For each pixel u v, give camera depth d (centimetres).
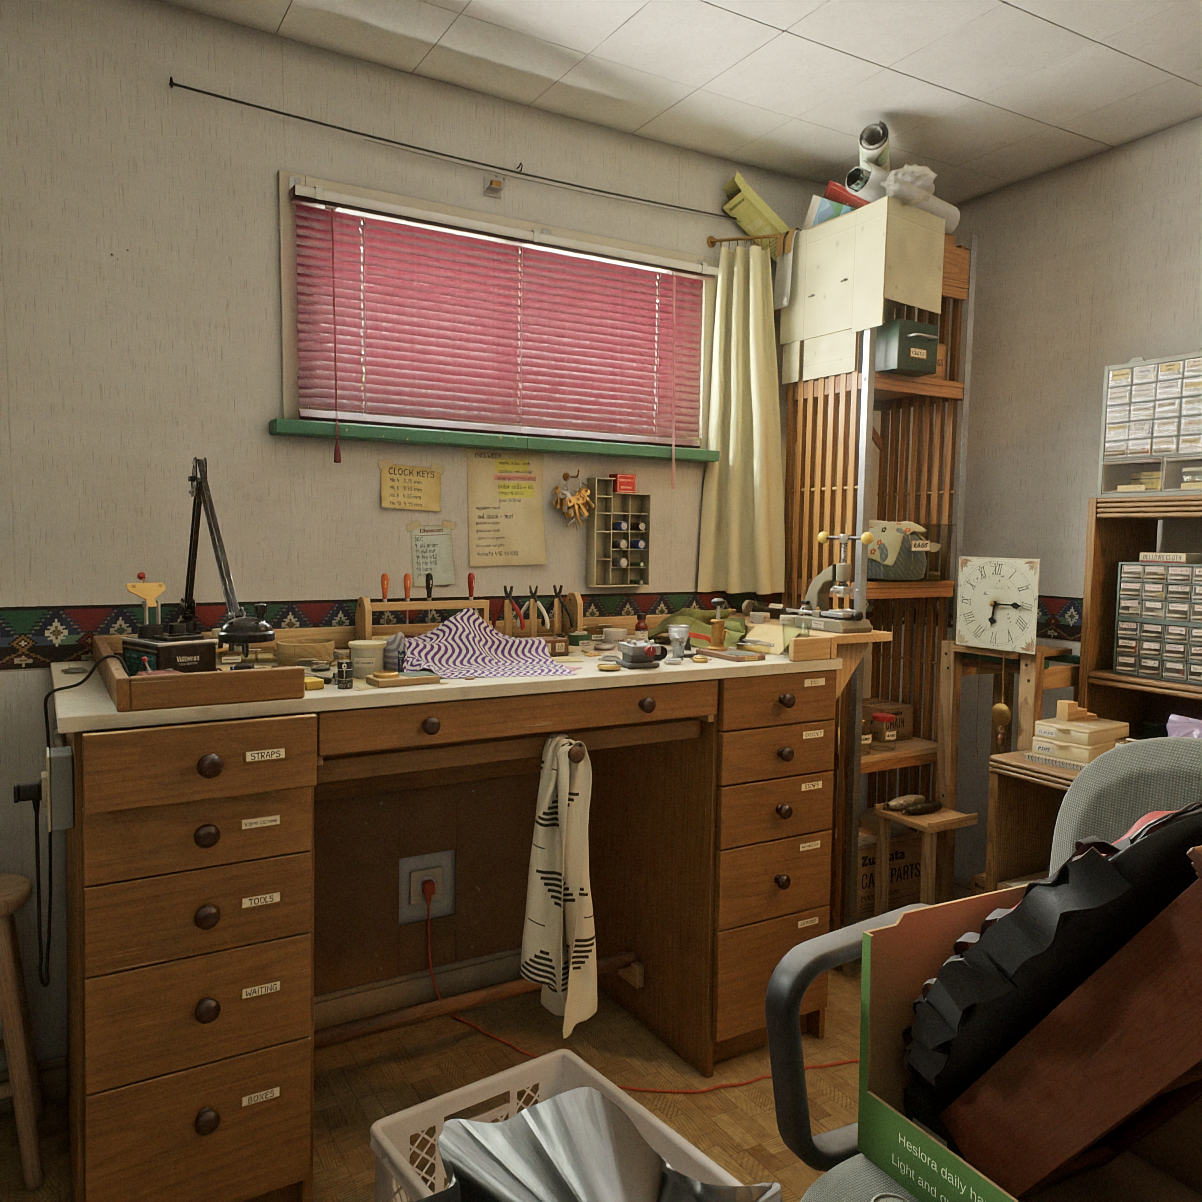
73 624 198.6
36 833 147.9
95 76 194.4
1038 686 239.1
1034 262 285.7
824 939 116.4
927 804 255.9
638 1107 163.8
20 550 193.1
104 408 198.7
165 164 201.5
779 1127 115.4
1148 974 85.7
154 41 199.2
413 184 228.2
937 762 264.6
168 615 207.5
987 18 200.0
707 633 242.0
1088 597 241.5
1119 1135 105.1
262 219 211.7
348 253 217.4
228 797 154.2
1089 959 92.3
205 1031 155.2
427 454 234.4
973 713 307.3
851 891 259.6
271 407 215.2
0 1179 179.1
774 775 213.4
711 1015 211.3
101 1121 148.5
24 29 188.1
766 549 270.0
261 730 152.2
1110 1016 89.0
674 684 197.9
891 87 229.7
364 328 219.8
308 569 221.8
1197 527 248.0
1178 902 83.2
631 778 235.5
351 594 227.3
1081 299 273.4
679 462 272.8
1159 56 216.1
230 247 208.8
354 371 219.3
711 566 277.3
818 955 112.9
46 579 195.6
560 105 241.0
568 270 245.3
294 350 215.7
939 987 101.0
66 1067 204.2
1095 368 270.2
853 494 255.0
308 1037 164.1
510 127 239.6
